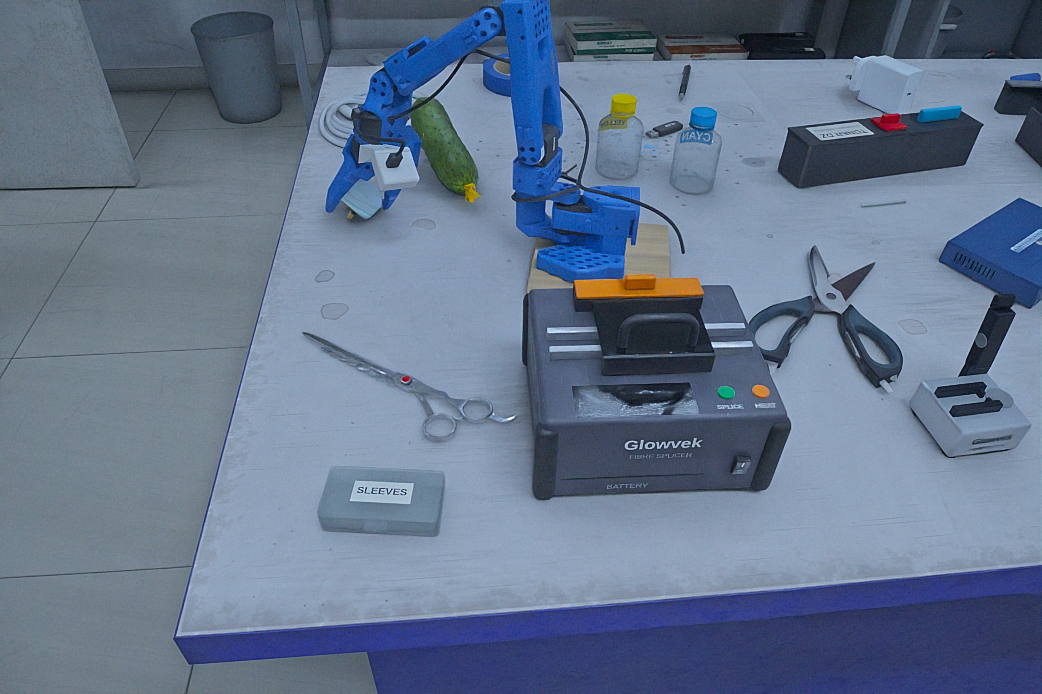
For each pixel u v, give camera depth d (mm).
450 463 577
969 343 696
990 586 527
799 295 746
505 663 724
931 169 951
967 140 936
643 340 560
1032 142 986
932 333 706
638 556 518
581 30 2746
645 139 997
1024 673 884
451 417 605
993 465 585
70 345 1789
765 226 841
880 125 906
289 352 668
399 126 753
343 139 980
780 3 2926
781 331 704
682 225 839
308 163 929
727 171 935
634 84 1136
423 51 665
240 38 2484
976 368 611
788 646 763
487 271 765
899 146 909
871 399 638
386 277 754
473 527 533
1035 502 558
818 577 508
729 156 966
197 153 2527
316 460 576
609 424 501
